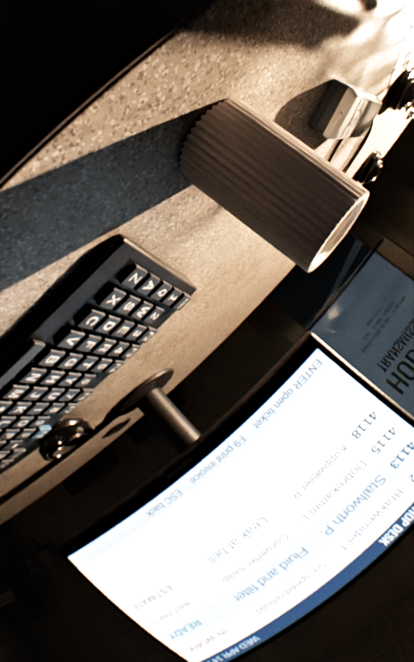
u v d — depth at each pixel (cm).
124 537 31.2
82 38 65.6
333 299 191.2
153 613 24.8
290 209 18.5
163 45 17.0
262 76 24.7
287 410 37.9
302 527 30.1
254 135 20.6
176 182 24.3
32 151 15.0
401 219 211.2
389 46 41.7
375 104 38.7
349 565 26.2
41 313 20.9
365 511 29.8
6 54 56.3
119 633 98.6
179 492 34.1
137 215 23.2
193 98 20.8
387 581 98.2
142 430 171.2
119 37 17.6
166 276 27.8
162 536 31.2
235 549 29.5
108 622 103.8
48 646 89.4
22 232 16.8
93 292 22.6
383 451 33.4
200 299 42.0
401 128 80.8
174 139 21.6
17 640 86.6
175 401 176.2
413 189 219.0
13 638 86.5
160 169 22.3
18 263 17.6
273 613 23.7
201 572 28.1
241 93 24.0
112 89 16.3
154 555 29.7
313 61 28.9
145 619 24.3
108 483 160.7
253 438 36.7
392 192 222.0
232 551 29.4
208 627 23.2
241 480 34.2
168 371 50.7
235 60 21.6
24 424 24.2
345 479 32.5
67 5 59.6
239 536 30.4
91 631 99.2
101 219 20.8
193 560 29.1
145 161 20.8
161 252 28.3
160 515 32.7
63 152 16.2
